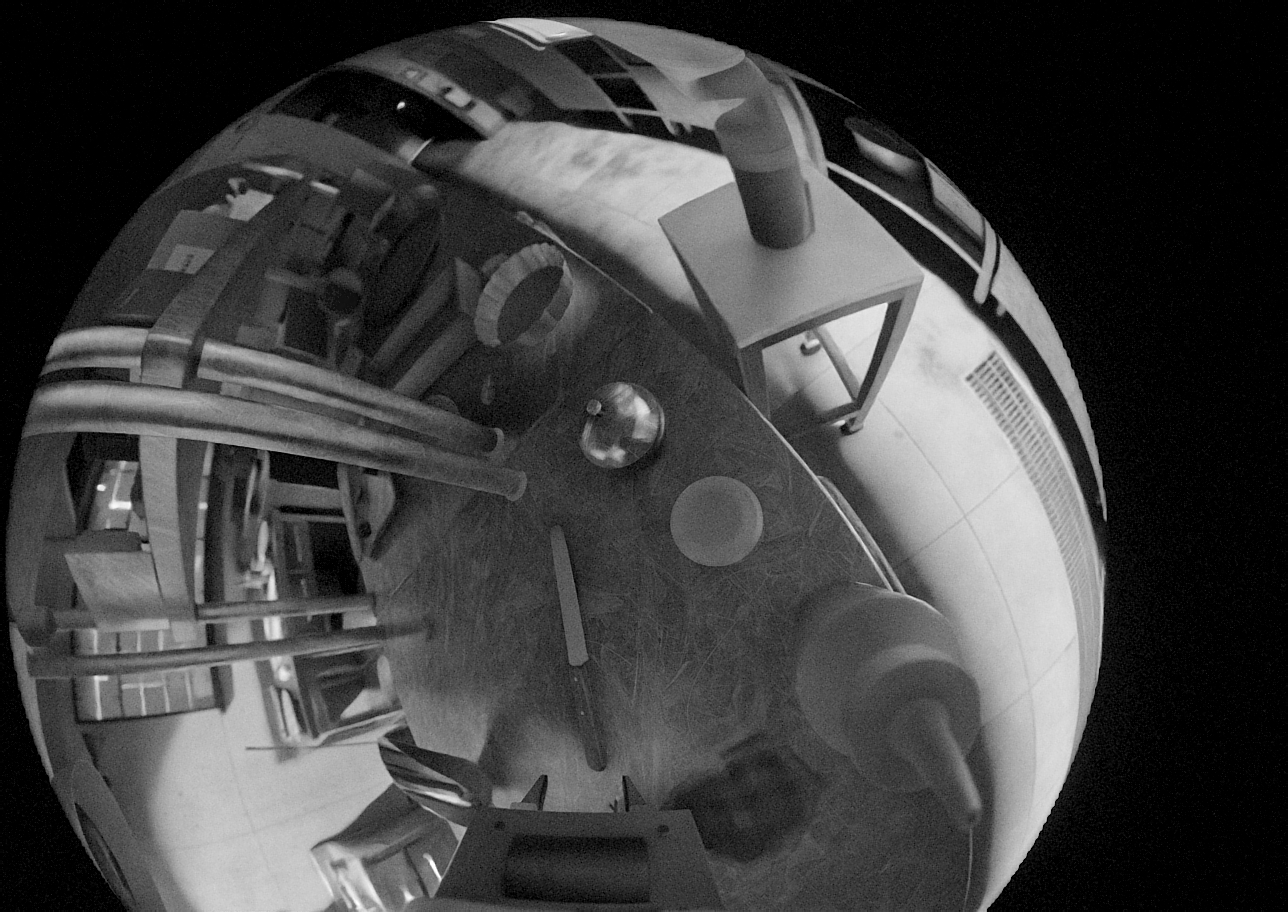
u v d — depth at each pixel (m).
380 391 0.270
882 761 0.066
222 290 0.159
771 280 0.331
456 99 1.241
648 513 0.290
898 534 0.697
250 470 1.652
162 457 0.165
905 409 0.653
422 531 0.510
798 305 0.316
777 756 0.222
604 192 1.194
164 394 0.112
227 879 0.810
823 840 0.189
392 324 0.619
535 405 0.367
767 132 0.139
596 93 0.816
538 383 0.364
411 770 0.438
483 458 0.421
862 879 0.159
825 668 0.104
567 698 0.345
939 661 0.059
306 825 1.291
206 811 0.952
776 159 0.175
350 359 0.678
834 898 0.169
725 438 0.247
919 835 0.137
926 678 0.061
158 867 0.538
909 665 0.065
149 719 0.950
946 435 0.583
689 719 0.267
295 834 1.221
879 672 0.071
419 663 0.524
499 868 0.120
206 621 0.379
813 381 0.811
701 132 0.832
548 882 0.106
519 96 1.320
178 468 0.184
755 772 0.230
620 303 0.298
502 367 0.401
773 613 0.229
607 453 0.271
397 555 0.562
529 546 0.374
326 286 0.685
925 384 0.601
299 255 1.708
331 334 0.949
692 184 0.933
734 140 0.172
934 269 0.465
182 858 0.693
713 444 0.253
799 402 0.843
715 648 0.255
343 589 2.049
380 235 0.778
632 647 0.300
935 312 0.520
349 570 2.093
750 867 0.222
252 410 0.160
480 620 0.427
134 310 0.109
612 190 1.166
